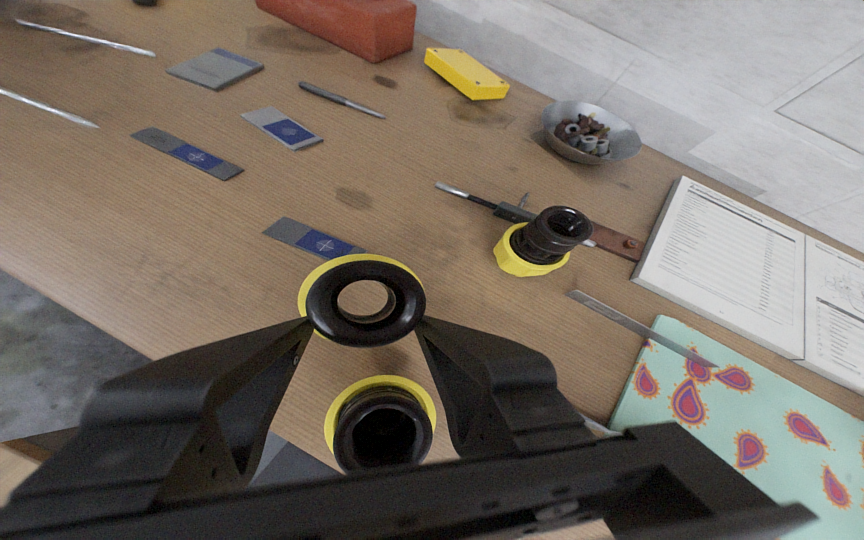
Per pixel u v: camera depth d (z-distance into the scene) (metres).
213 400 0.060
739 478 0.057
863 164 0.370
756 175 0.434
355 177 0.313
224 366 0.066
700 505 0.052
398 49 0.432
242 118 0.319
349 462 0.124
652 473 0.061
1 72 0.285
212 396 0.059
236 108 0.325
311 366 0.219
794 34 0.311
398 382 0.184
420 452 0.131
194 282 0.230
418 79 0.423
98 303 0.210
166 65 0.334
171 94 0.315
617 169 0.418
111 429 0.053
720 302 0.319
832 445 0.272
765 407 0.277
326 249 0.262
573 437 0.062
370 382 0.180
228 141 0.301
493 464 0.055
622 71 0.408
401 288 0.118
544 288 0.295
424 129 0.373
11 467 0.196
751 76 0.352
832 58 0.312
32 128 0.264
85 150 0.264
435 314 0.258
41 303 0.931
